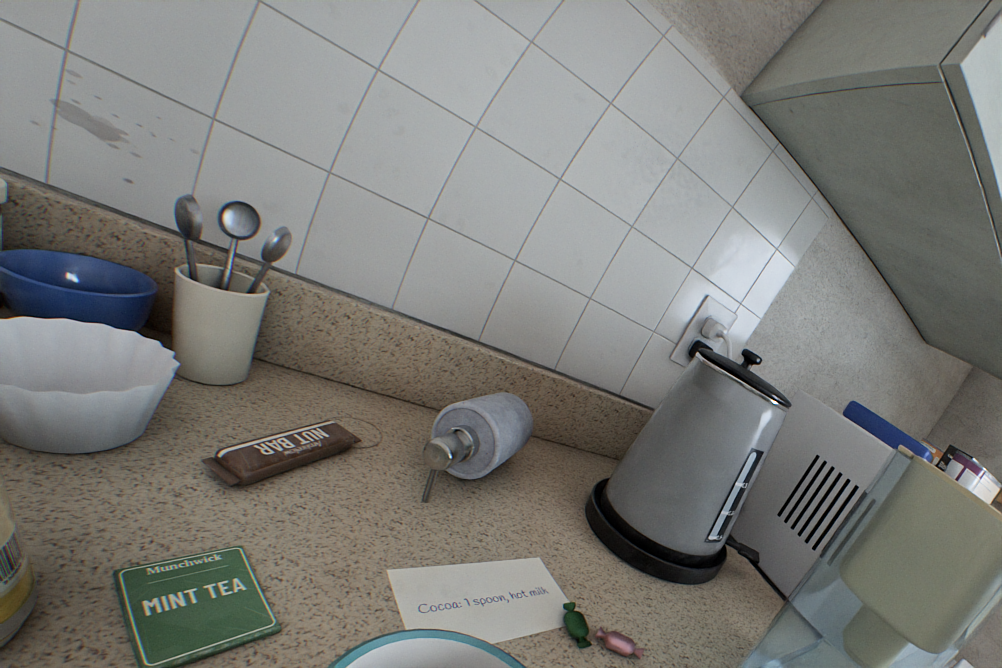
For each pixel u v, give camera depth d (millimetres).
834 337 792
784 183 523
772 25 360
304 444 196
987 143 286
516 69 255
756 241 559
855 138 386
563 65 278
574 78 293
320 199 212
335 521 191
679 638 338
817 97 344
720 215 500
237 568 117
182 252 139
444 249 319
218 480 137
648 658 294
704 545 421
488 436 309
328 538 179
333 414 257
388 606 180
